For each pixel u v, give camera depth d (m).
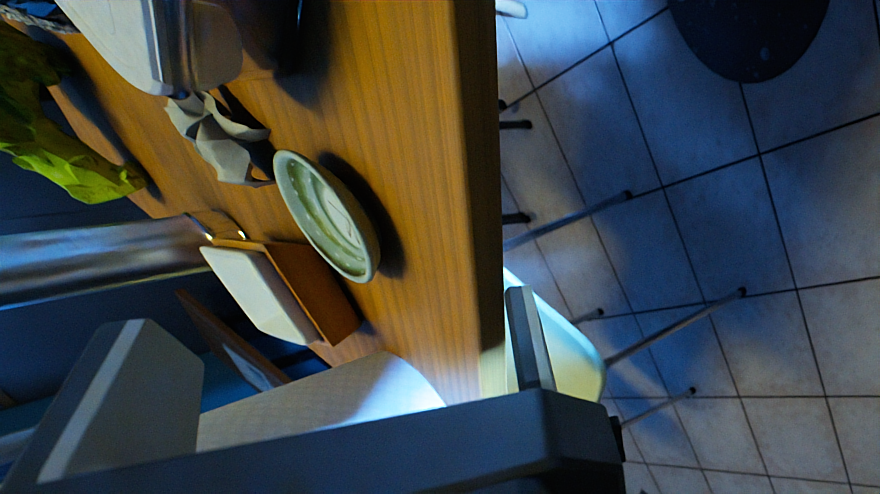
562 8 0.989
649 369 1.471
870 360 1.086
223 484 0.088
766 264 1.081
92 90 0.462
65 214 1.837
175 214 0.535
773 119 0.908
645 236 1.203
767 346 1.205
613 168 1.140
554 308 1.534
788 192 0.969
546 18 1.018
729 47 0.868
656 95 0.993
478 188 0.288
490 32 0.240
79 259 0.390
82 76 0.455
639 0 0.909
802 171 0.934
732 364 1.295
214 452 0.090
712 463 1.573
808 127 0.886
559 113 1.130
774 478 1.464
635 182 1.132
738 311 1.190
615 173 1.145
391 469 0.098
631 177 1.130
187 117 0.330
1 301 0.366
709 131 0.980
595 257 1.326
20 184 1.837
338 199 0.309
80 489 0.081
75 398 0.100
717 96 0.935
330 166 0.335
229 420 0.358
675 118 1.000
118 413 0.104
